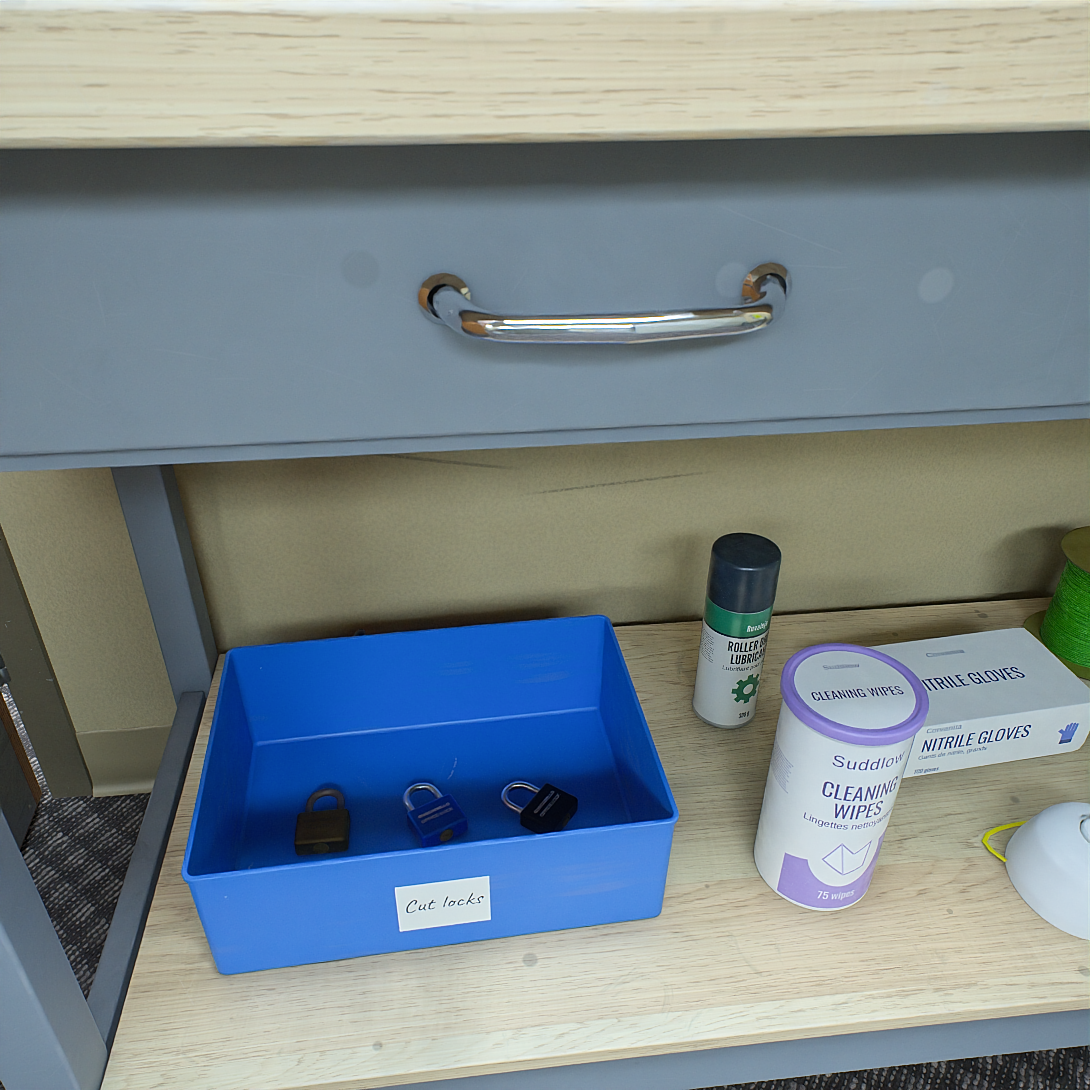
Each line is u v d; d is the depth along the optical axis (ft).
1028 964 2.406
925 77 0.940
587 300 1.212
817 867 2.441
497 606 3.676
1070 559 3.261
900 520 3.675
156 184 1.080
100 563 3.369
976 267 1.249
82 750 3.814
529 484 3.395
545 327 1.077
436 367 1.237
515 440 1.360
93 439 1.237
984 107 0.962
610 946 2.439
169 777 2.997
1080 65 0.951
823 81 0.930
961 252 1.236
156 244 1.115
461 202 1.128
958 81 0.946
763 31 0.900
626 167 1.128
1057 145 1.175
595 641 3.030
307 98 0.886
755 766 2.972
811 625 3.588
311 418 1.256
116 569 3.390
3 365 1.172
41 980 1.888
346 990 2.336
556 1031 2.250
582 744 3.039
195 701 3.296
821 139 1.137
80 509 3.245
